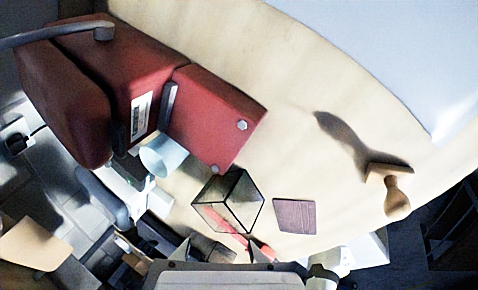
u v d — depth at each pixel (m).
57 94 0.123
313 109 0.210
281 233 0.372
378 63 0.143
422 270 1.359
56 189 0.444
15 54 0.132
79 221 0.655
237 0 0.175
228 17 0.190
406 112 0.161
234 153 0.238
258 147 0.275
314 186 0.270
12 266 0.289
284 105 0.223
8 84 0.190
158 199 0.472
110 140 0.182
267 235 0.397
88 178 0.387
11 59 0.174
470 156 0.137
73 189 0.528
